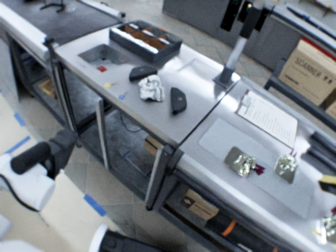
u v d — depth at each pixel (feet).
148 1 12.869
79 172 4.520
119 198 4.381
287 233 1.759
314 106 3.318
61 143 1.462
